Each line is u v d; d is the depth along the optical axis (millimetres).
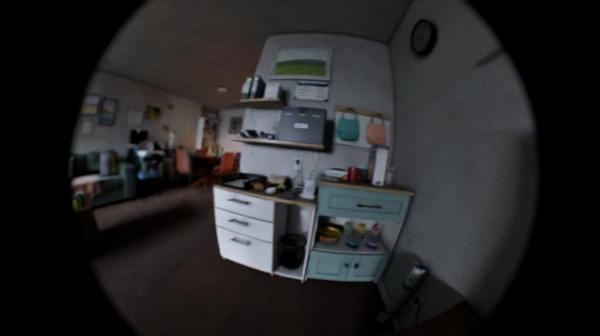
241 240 874
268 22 876
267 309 583
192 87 2191
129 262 315
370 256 802
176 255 743
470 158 306
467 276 171
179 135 2863
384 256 791
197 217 1494
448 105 413
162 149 2103
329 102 1116
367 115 1073
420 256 513
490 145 190
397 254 740
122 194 872
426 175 625
